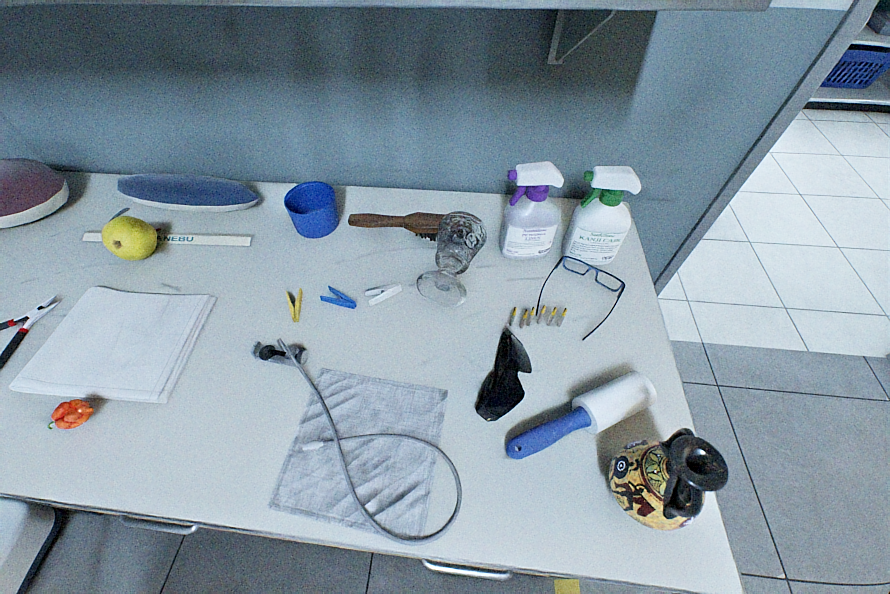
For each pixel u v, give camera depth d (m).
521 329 0.648
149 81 0.751
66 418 0.534
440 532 0.470
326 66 0.691
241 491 0.507
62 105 0.816
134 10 0.654
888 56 2.400
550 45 0.625
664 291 1.740
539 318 0.640
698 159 0.749
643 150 0.748
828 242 1.895
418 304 0.684
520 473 0.514
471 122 0.744
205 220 0.829
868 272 1.777
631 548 0.461
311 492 0.504
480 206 0.834
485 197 0.852
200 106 0.781
